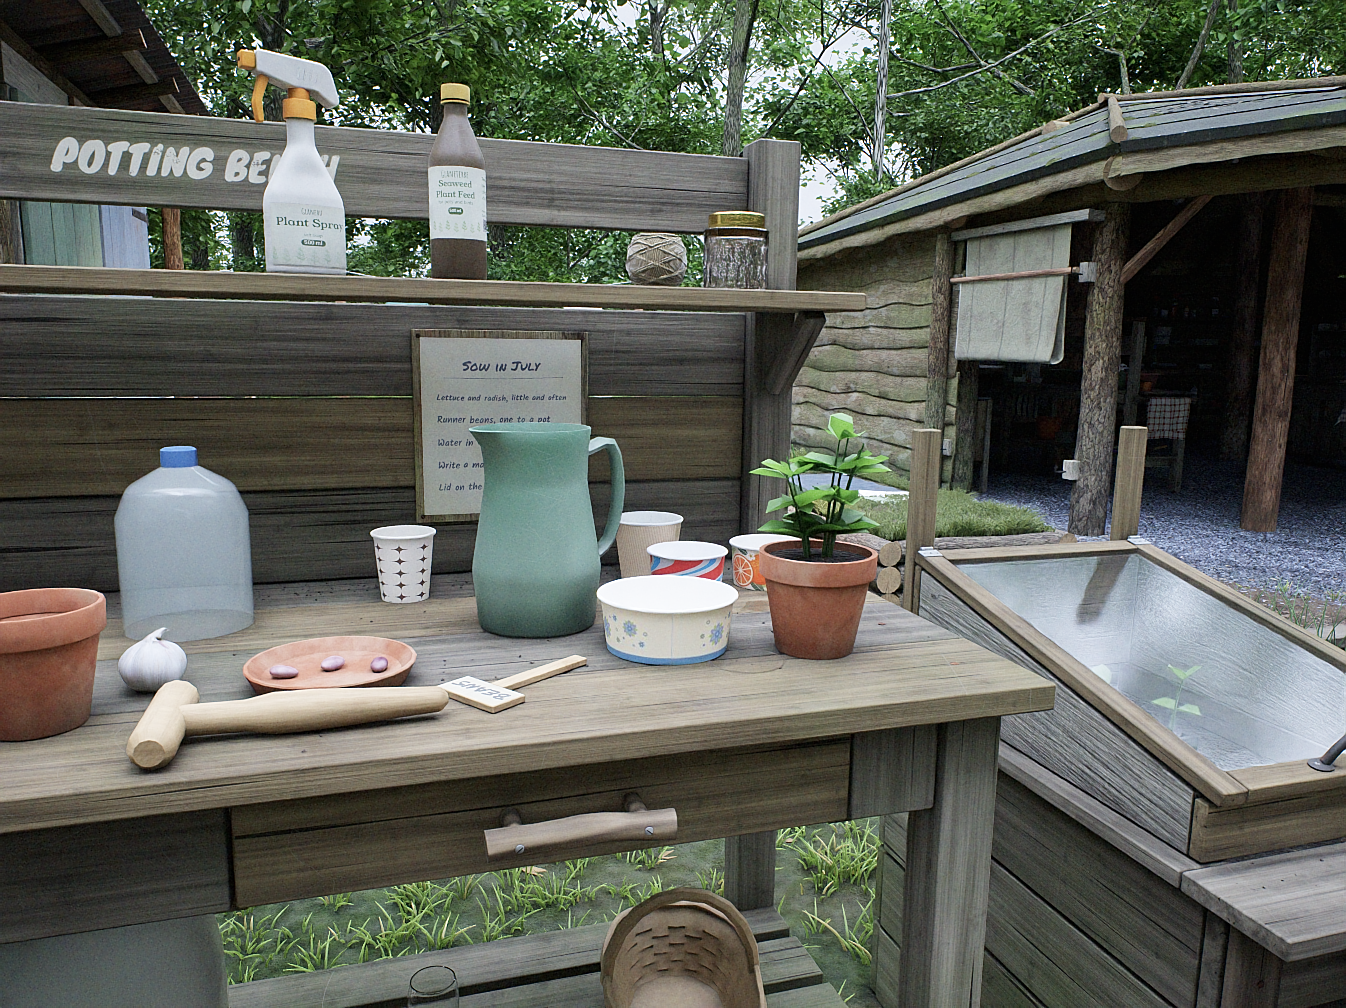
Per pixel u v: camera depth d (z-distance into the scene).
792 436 10.094
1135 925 1.165
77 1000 0.942
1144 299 12.333
